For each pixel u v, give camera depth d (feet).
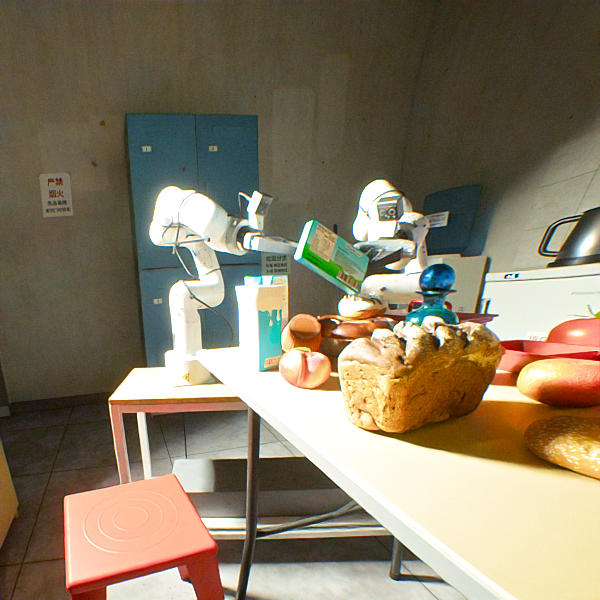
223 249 2.428
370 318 1.974
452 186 6.844
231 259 6.534
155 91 6.597
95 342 7.985
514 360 1.455
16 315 7.485
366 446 0.952
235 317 6.897
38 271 7.293
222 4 6.375
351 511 2.579
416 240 2.132
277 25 6.627
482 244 6.403
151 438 6.351
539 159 5.583
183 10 6.294
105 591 1.758
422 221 2.155
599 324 1.477
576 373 1.051
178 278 6.478
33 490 4.864
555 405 1.120
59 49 6.139
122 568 1.767
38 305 7.509
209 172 5.978
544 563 0.541
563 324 1.574
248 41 6.613
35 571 3.383
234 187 6.130
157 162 5.784
